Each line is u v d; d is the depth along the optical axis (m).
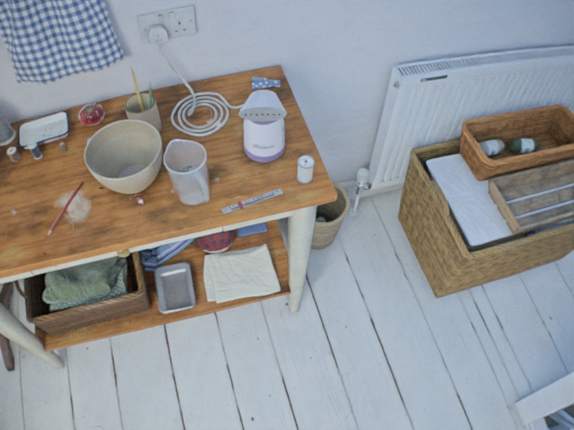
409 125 1.678
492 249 1.521
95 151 1.103
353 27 1.363
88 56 1.124
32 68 1.100
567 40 1.625
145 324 1.612
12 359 1.706
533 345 1.771
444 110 1.660
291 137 1.239
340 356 1.760
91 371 1.715
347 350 1.772
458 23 1.444
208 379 1.710
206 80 1.358
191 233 1.110
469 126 1.682
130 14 1.135
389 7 1.331
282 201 1.131
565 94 1.766
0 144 1.229
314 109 1.617
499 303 1.870
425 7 1.360
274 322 1.831
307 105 1.592
